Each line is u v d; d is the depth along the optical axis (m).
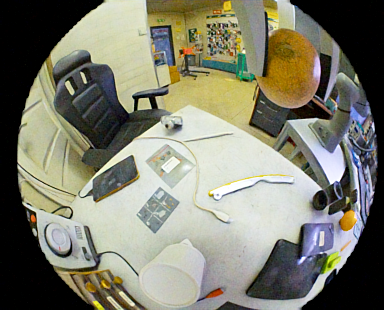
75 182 0.412
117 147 0.642
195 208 0.188
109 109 0.610
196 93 2.057
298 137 0.374
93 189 0.199
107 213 0.177
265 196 0.189
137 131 0.719
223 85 2.318
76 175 0.460
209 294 0.090
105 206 0.185
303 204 0.163
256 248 0.136
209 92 2.067
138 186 0.214
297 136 0.378
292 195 0.180
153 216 0.178
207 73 2.723
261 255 0.126
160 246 0.149
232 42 2.368
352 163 0.178
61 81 0.171
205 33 2.562
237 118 1.525
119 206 0.188
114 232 0.155
